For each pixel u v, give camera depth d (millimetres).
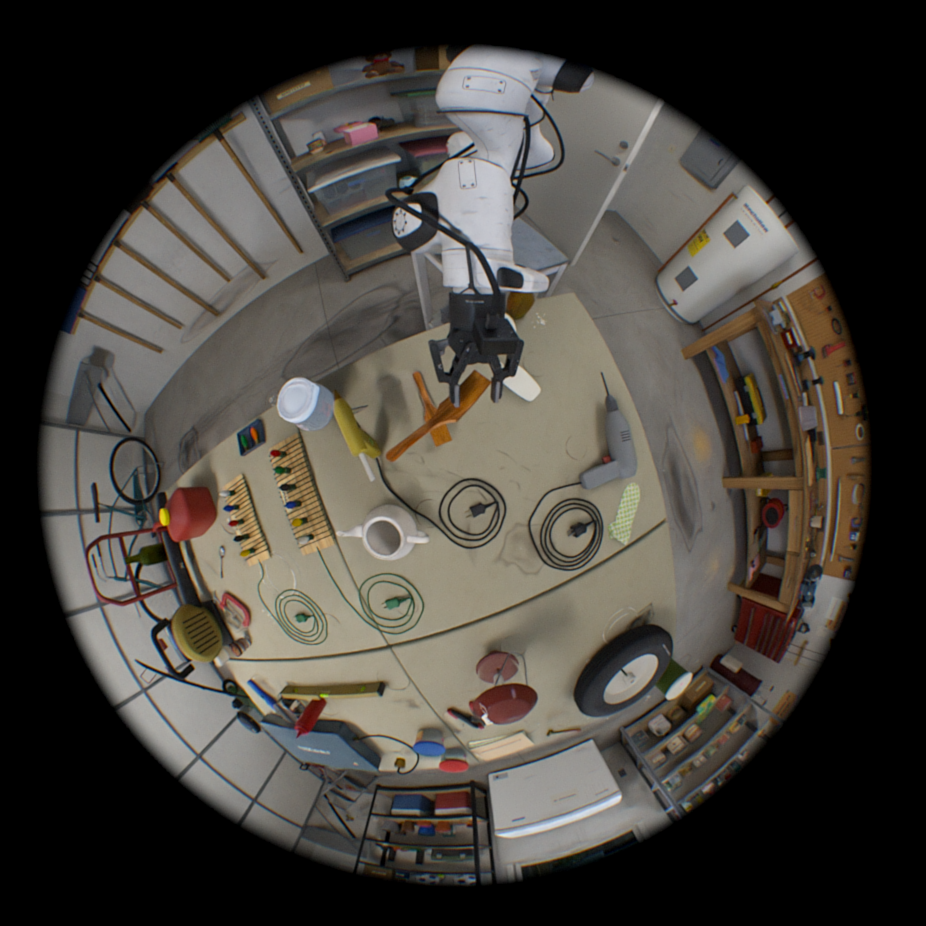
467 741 560
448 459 598
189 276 743
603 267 1398
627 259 1408
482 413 603
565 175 788
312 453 599
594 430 601
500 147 145
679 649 1275
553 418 602
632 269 1403
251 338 1375
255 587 583
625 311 1382
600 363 609
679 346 1375
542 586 586
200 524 519
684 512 1323
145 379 1079
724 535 1315
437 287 1382
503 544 591
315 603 580
